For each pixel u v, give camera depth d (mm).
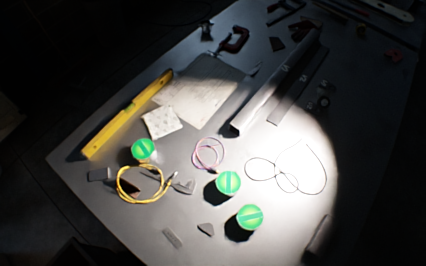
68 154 1017
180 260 812
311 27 1424
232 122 1029
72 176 965
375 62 1325
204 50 1342
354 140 1053
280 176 971
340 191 934
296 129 1083
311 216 887
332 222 834
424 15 1649
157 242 842
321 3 1716
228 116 1117
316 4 1564
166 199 925
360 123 1101
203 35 1411
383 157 1008
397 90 1215
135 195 927
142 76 1245
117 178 921
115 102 1160
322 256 809
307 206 907
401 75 1278
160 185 953
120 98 1172
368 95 1191
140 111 1132
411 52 1394
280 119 1097
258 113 1112
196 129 1082
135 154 967
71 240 1084
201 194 936
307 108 1130
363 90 1208
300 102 1160
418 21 1597
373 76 1264
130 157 1013
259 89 1198
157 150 1030
